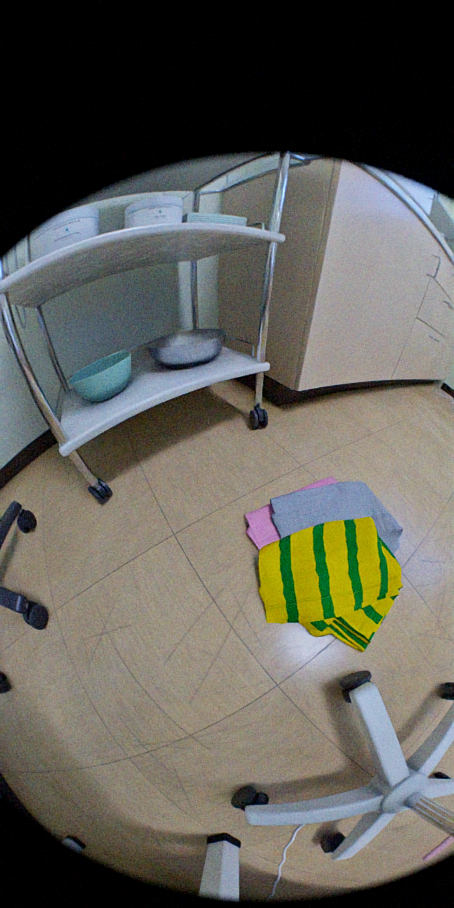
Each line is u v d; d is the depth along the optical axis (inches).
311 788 6.38
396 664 10.93
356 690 7.97
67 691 7.61
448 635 11.79
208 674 10.26
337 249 5.92
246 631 11.72
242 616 12.13
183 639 11.09
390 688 10.11
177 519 14.81
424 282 9.47
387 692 9.98
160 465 17.17
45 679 7.41
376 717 6.71
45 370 10.95
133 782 5.08
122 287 9.32
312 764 7.50
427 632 11.99
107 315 11.30
